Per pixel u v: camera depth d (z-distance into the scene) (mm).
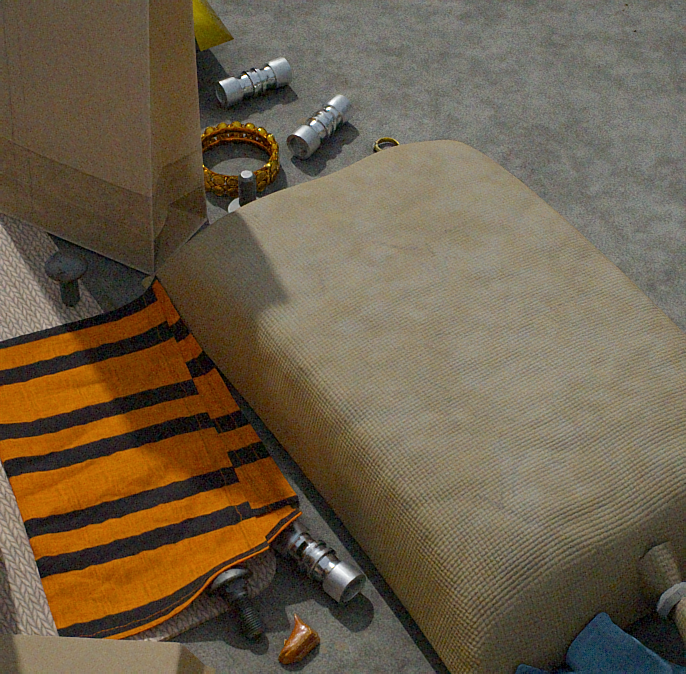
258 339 1098
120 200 1204
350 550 1066
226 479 1094
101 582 1036
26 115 1200
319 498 1095
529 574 964
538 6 1495
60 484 1089
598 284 1110
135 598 1030
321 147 1351
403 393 1035
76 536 1060
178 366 1165
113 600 1028
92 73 1136
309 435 1069
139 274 1243
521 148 1353
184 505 1079
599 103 1396
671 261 1261
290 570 1054
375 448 1015
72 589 1031
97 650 942
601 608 989
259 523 1072
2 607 1026
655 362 1061
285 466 1114
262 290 1108
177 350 1172
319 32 1462
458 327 1072
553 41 1457
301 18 1477
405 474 1000
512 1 1500
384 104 1391
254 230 1149
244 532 1061
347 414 1033
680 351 1073
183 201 1252
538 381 1041
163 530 1064
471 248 1126
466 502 983
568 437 1014
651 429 1017
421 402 1030
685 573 1019
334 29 1466
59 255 1182
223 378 1170
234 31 1462
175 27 1144
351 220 1146
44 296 1219
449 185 1177
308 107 1387
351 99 1396
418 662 1007
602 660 980
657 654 997
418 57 1438
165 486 1090
